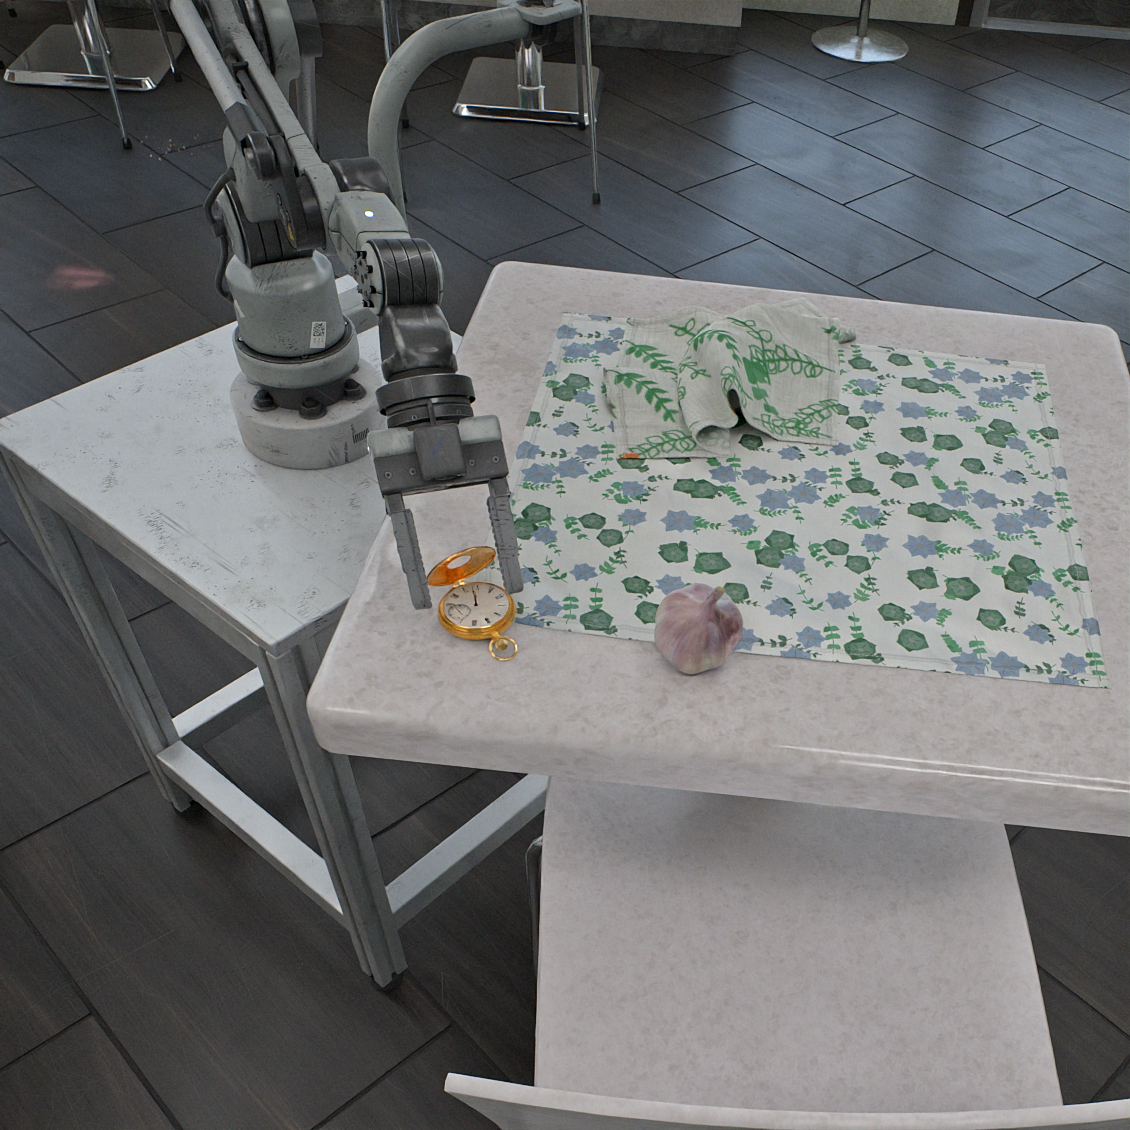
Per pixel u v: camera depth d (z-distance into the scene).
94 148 2.811
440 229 2.670
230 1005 1.376
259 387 1.092
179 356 1.198
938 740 0.685
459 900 1.494
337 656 0.695
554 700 0.684
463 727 0.671
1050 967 1.494
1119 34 3.903
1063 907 1.557
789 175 2.998
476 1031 1.377
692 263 2.653
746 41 3.615
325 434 1.068
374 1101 1.312
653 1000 0.914
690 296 1.006
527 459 0.835
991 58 3.676
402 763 1.635
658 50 3.510
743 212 2.840
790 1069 0.893
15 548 1.868
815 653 0.725
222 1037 1.349
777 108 3.283
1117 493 0.862
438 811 1.585
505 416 0.869
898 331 0.993
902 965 0.949
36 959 1.397
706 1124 0.502
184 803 1.521
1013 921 0.974
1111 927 1.541
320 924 1.456
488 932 1.467
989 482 0.858
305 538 1.026
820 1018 0.919
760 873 0.999
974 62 3.641
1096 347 1.000
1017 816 0.689
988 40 3.784
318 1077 1.326
